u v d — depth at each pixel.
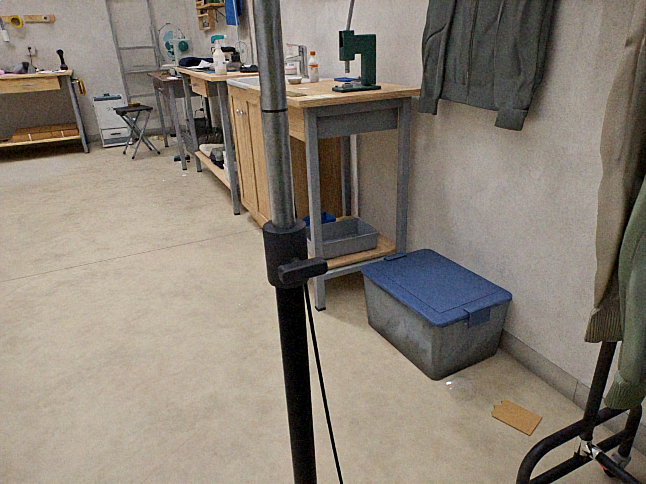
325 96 1.604
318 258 0.362
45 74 4.430
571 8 1.163
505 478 1.187
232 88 2.525
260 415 1.416
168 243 2.636
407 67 1.817
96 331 1.861
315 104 1.564
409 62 1.799
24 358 1.719
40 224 2.994
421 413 1.398
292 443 0.469
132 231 2.823
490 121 1.486
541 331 1.480
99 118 4.938
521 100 1.289
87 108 5.259
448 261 1.765
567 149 1.257
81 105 5.224
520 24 1.232
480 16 1.350
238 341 1.764
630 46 0.535
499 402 1.427
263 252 2.478
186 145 4.739
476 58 1.397
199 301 2.043
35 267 2.418
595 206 1.218
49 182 3.897
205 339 1.783
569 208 1.291
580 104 1.196
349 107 1.660
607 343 0.917
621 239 0.615
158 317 1.938
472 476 1.196
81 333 1.853
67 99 5.146
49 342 1.805
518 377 1.525
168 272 2.308
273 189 0.358
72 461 1.287
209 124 4.878
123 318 1.941
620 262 0.606
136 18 5.149
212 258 2.435
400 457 1.257
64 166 4.385
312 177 1.693
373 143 2.174
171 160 4.438
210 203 3.244
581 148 1.219
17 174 4.180
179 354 1.705
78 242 2.700
